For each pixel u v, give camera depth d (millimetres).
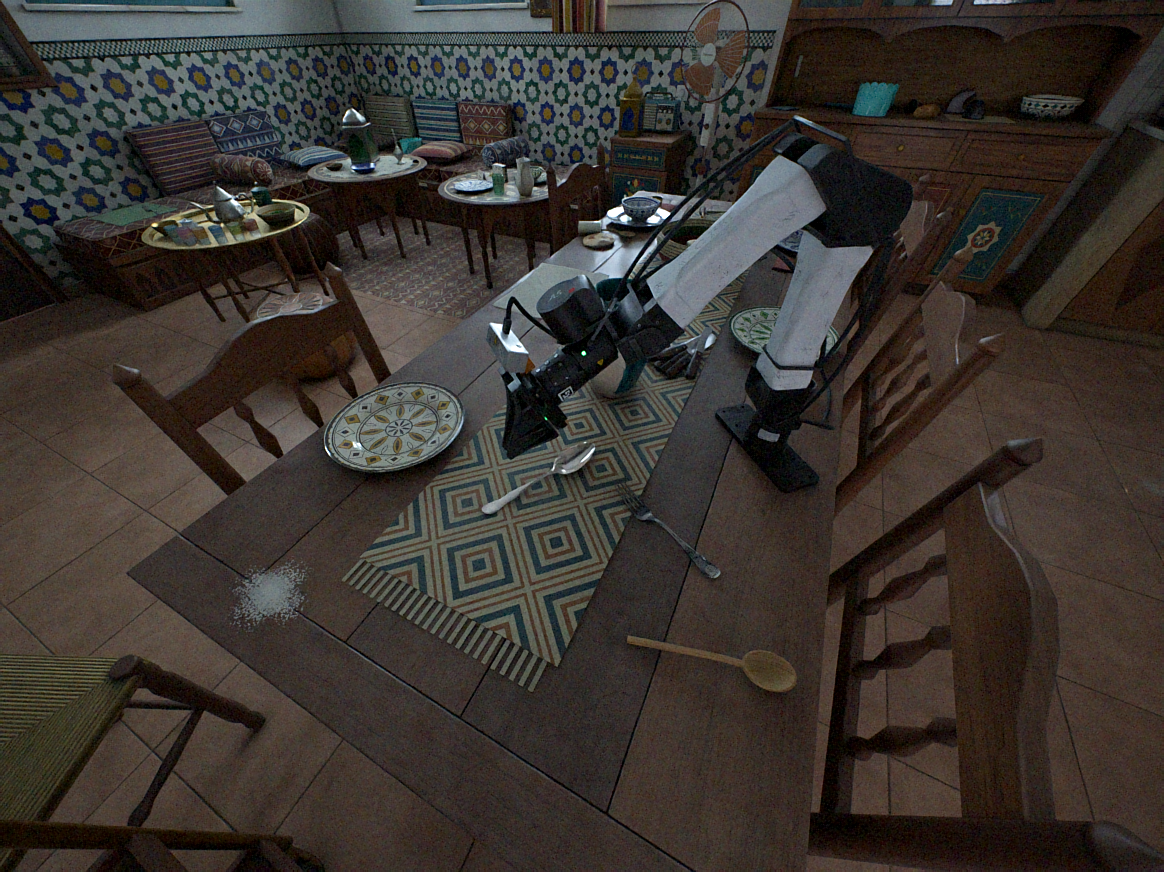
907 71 2365
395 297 2717
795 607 521
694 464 690
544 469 683
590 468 683
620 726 435
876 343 2288
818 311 512
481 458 701
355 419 753
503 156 3223
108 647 1205
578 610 519
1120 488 1574
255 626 511
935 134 2173
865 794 962
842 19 2174
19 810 616
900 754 439
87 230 2412
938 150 2207
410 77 3654
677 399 805
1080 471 1634
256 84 3255
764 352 598
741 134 2882
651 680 471
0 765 656
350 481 671
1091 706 1079
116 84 2633
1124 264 2074
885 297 1163
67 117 2506
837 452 706
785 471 664
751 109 2775
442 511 626
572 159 3483
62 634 1232
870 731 1046
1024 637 357
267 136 3328
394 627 508
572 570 557
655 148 2760
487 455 706
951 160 2206
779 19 2466
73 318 2572
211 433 1834
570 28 2780
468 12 3151
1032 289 2468
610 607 523
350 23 3594
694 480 666
